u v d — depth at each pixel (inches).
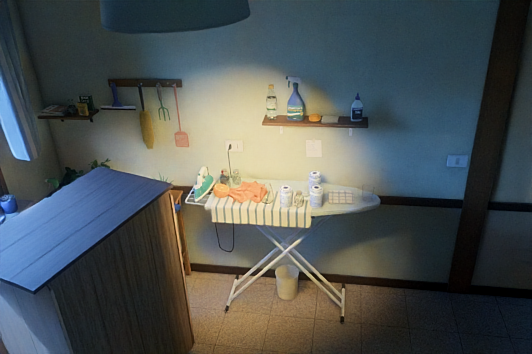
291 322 128.60
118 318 91.89
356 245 134.51
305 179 127.31
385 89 112.23
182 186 134.56
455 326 124.88
